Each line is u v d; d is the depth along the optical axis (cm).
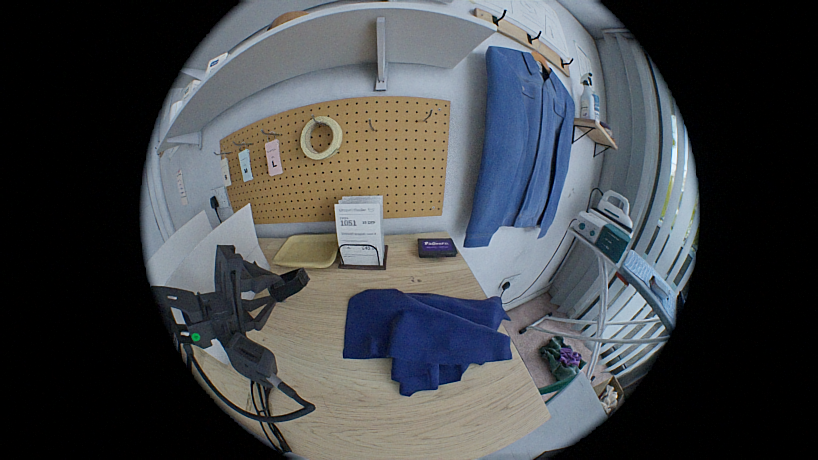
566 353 45.9
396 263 37.4
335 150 31.5
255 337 12.0
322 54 17.5
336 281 30.2
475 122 39.4
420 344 18.4
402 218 48.9
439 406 9.9
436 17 10.9
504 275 76.2
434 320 21.6
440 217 51.3
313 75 24.9
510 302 98.7
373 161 38.0
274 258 29.6
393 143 37.0
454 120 38.4
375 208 33.5
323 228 45.2
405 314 22.5
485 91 35.2
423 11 9.6
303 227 43.5
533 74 27.1
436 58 25.1
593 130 35.9
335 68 25.7
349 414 7.2
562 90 30.0
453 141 41.1
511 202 45.5
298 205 38.4
